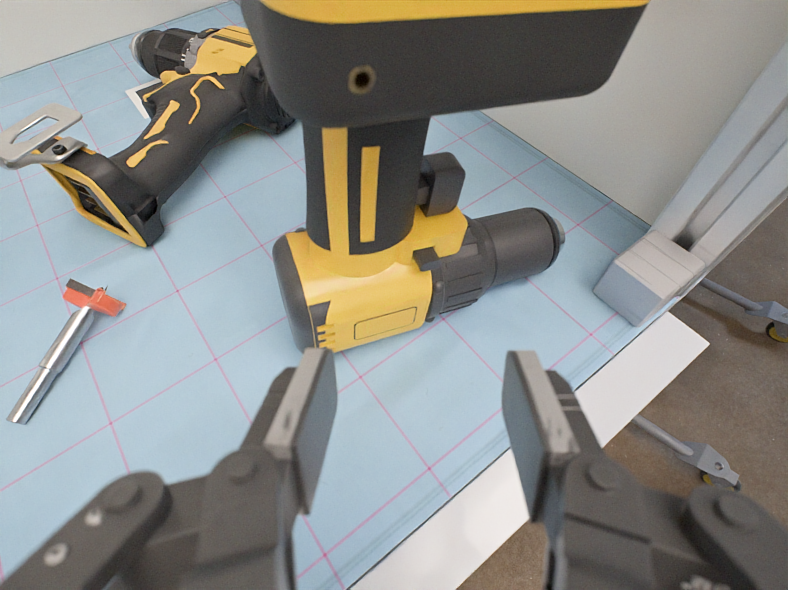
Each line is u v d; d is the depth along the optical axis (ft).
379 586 0.638
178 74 1.105
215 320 0.891
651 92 0.828
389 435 0.750
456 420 0.760
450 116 1.243
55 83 1.413
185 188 1.114
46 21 1.418
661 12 0.743
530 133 1.138
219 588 0.172
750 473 3.240
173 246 1.006
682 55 0.752
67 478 0.729
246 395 0.799
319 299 0.639
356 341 0.745
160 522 0.231
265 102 1.088
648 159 0.907
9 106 1.349
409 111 0.375
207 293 0.929
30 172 1.170
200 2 1.645
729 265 4.291
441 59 0.345
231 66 1.058
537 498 0.280
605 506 0.220
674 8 0.724
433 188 0.608
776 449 3.327
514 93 0.402
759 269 4.252
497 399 0.778
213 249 0.997
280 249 0.673
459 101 0.385
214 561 0.198
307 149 0.497
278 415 0.291
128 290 0.941
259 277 0.948
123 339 0.874
